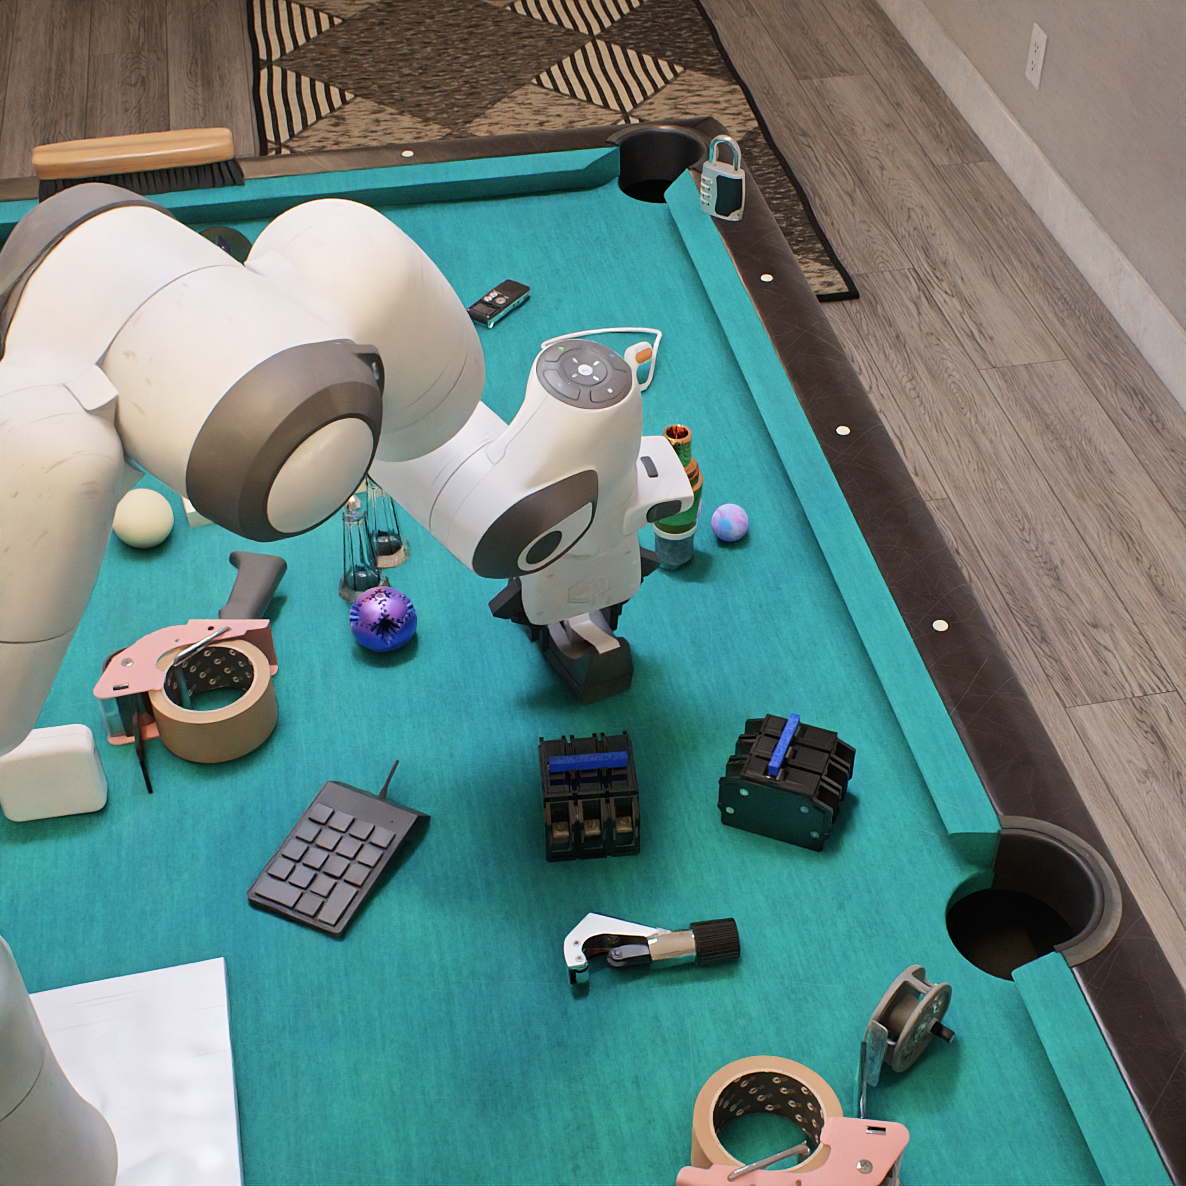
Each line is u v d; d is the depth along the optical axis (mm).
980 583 2740
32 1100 1034
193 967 1264
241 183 2052
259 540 833
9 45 4109
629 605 1578
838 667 1523
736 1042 1237
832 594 1594
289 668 1510
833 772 1368
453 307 952
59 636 827
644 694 1494
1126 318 3266
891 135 3853
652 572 1613
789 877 1349
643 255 2030
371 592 1502
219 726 1392
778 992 1269
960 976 1283
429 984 1269
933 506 2882
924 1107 1201
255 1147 1169
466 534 1188
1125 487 2929
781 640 1547
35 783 1346
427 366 935
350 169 2088
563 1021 1247
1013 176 3693
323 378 803
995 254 3484
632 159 2184
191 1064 1204
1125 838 2356
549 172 2100
